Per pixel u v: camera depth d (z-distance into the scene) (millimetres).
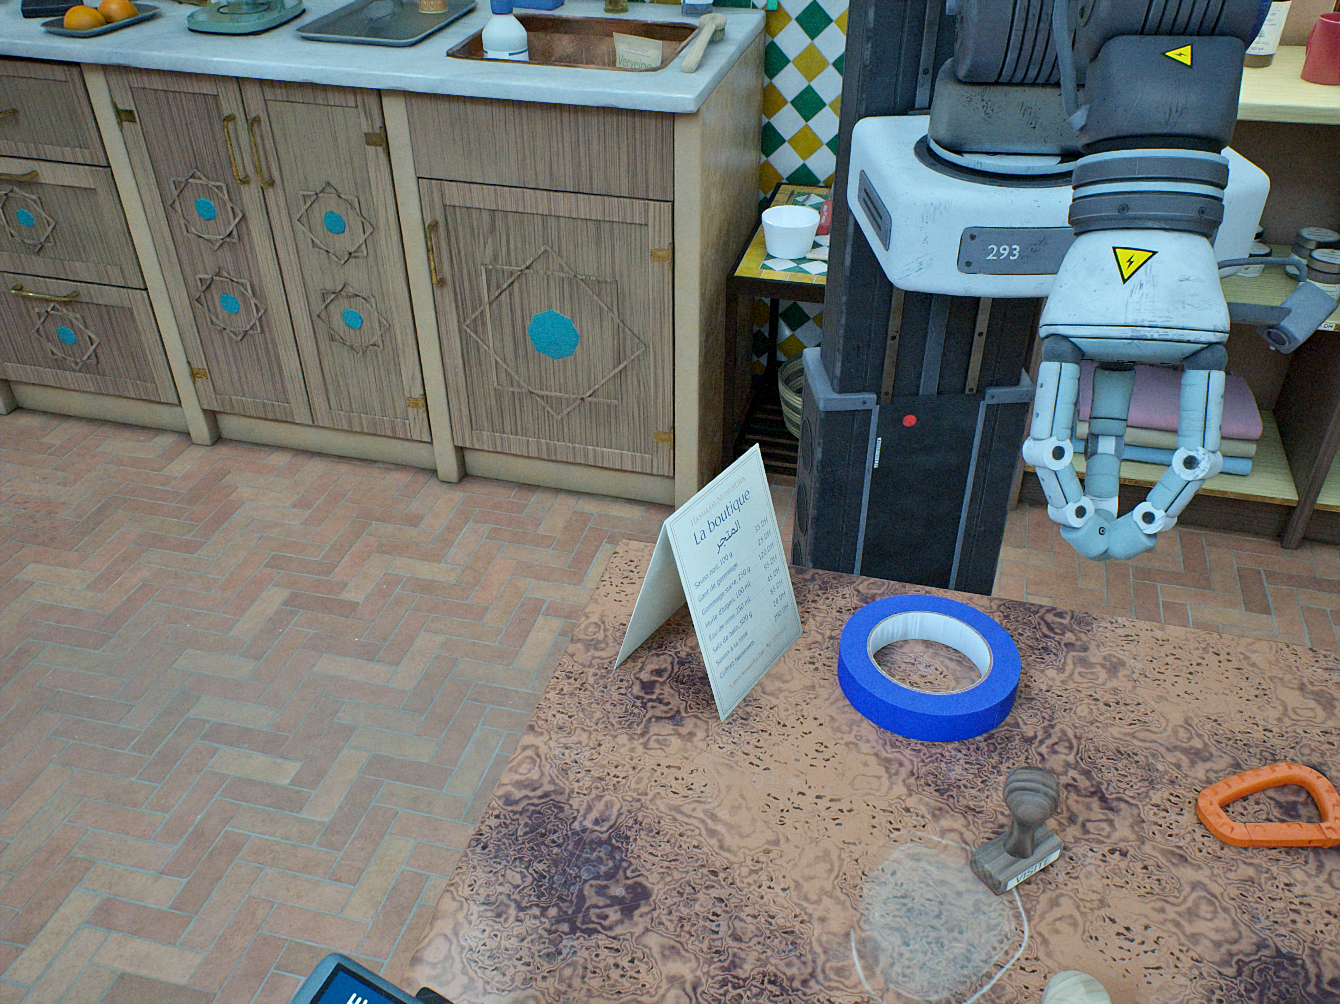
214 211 2366
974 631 781
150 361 2635
